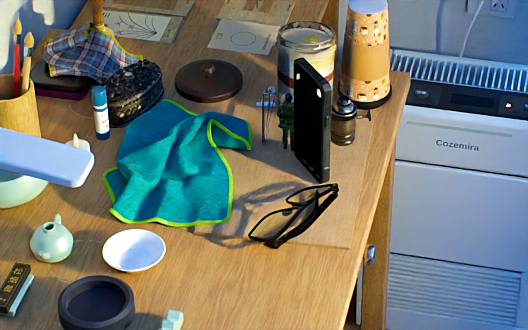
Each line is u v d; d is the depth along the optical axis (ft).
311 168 6.284
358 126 6.538
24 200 6.009
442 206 8.101
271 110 6.371
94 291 5.615
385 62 6.558
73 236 5.944
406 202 8.147
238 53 7.076
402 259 8.431
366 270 7.574
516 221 8.038
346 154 6.365
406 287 8.586
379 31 6.430
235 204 6.083
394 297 8.640
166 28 7.541
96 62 6.841
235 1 7.777
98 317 5.494
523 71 8.064
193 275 5.739
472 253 8.266
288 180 6.215
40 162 4.546
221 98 6.724
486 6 8.135
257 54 7.066
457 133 7.753
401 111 6.713
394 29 8.419
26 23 7.146
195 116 6.385
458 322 8.638
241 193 6.144
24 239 5.931
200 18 7.661
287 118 6.260
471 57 8.410
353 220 5.989
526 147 7.699
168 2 7.800
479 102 7.779
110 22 7.593
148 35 7.483
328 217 6.007
